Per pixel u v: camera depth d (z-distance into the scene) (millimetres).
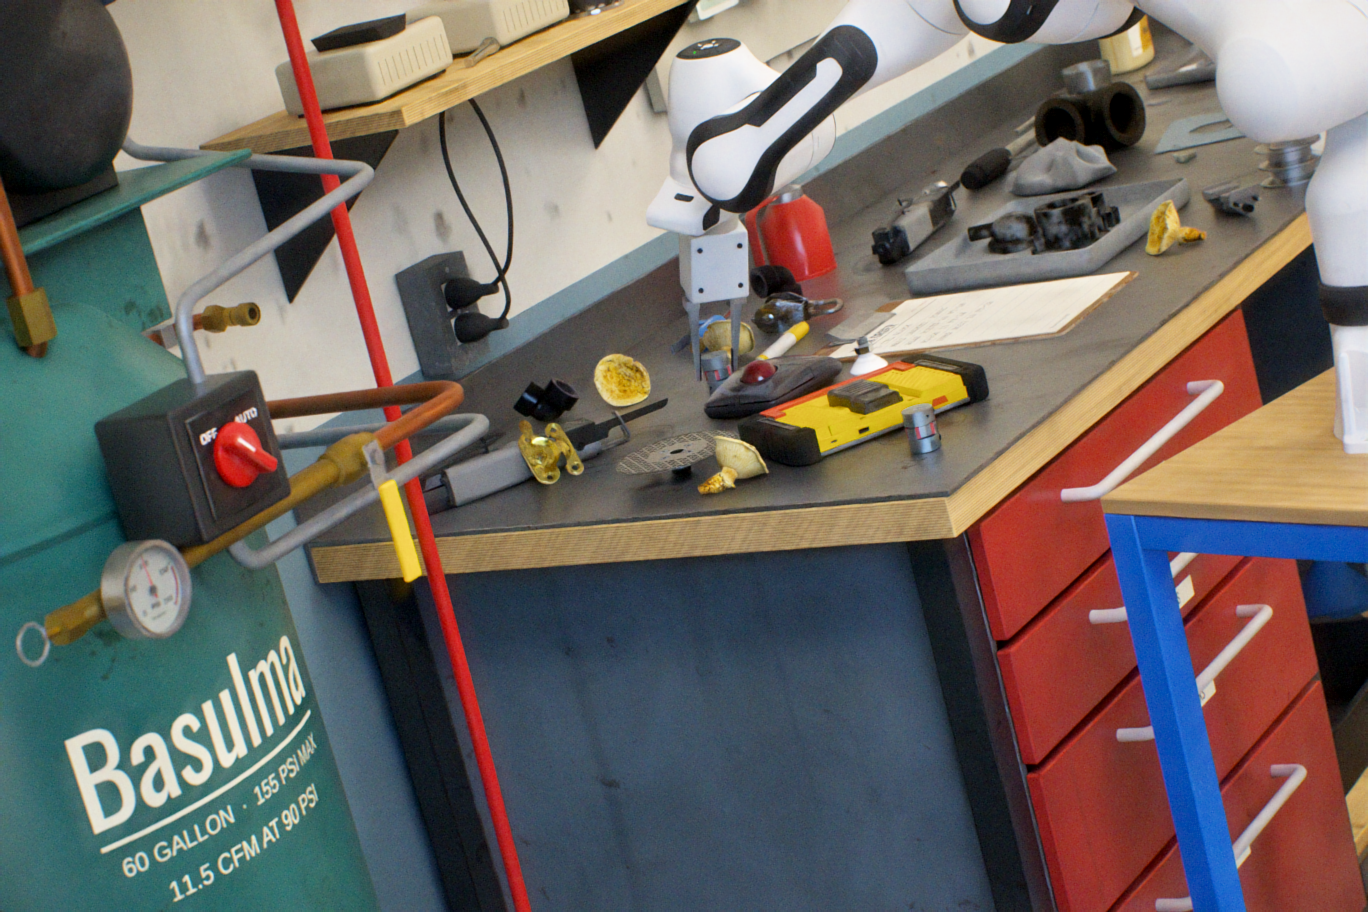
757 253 3872
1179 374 3295
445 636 2832
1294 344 4485
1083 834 3043
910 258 3858
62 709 2182
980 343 3336
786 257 3891
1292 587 3496
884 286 3743
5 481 2167
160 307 2427
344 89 3129
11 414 2201
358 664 3341
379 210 3432
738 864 3205
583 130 3756
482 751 2854
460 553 3174
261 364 3256
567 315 3695
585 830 3296
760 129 3140
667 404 3452
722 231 3345
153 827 2225
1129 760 3135
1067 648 3043
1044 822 2996
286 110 3180
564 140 3723
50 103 2320
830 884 3153
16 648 2162
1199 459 2892
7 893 2185
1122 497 2842
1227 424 3385
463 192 3556
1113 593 3132
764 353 3500
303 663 2425
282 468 2219
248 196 3258
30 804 2179
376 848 3342
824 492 2951
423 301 3432
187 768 2243
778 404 3271
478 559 3164
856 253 3971
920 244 3922
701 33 3934
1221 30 2754
